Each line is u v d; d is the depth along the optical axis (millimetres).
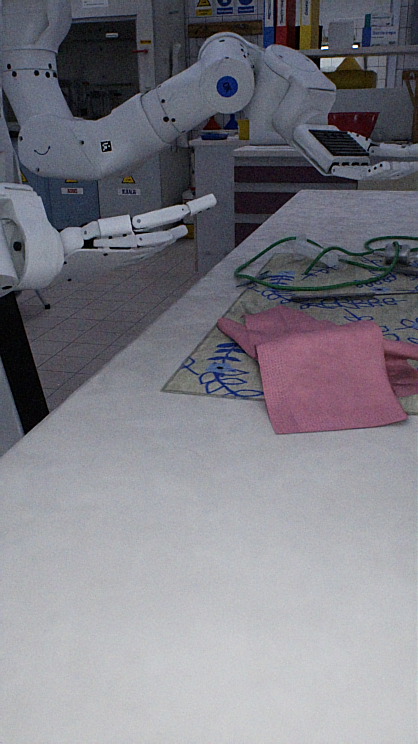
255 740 258
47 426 513
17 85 1001
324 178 3145
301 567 353
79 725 266
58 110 1020
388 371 594
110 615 323
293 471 443
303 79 897
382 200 1570
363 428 498
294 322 681
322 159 884
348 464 450
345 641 304
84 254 654
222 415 524
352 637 307
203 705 274
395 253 930
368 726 263
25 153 1010
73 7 5112
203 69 921
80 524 393
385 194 1663
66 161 994
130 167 1024
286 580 344
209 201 658
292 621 317
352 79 3611
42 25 982
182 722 267
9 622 320
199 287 881
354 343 547
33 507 410
